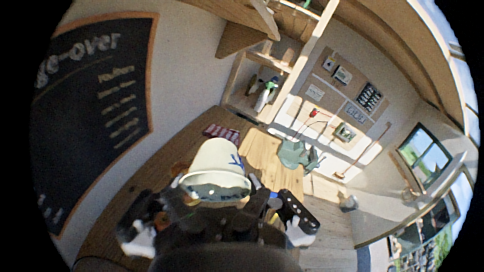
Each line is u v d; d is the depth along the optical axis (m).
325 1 0.762
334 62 1.186
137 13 0.101
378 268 0.850
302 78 1.483
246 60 0.882
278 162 0.620
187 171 0.360
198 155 0.136
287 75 0.689
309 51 0.552
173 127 0.455
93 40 0.057
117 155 0.213
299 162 0.685
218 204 0.369
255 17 0.194
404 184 0.963
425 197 0.541
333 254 1.077
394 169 1.241
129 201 0.242
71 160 0.078
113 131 0.184
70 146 0.075
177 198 0.082
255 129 0.746
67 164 0.068
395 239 1.290
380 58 0.985
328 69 1.253
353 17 0.762
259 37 0.391
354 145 1.730
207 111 0.691
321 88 1.463
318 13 0.975
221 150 0.137
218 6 0.176
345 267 0.930
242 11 0.175
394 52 0.768
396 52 0.730
